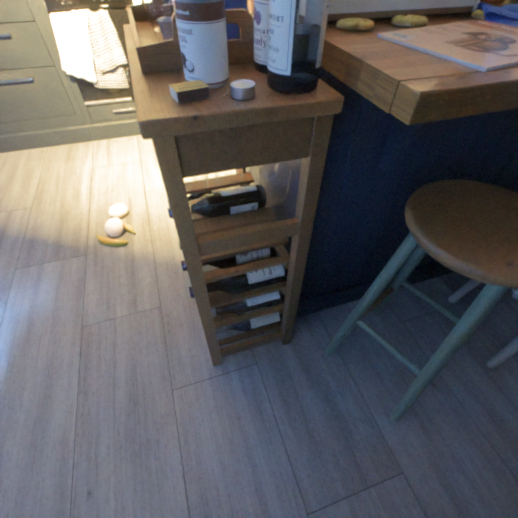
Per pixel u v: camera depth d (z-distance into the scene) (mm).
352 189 803
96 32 1691
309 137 526
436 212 624
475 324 623
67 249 1446
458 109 387
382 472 870
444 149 803
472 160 871
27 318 1194
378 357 1101
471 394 1018
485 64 407
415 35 510
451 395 1015
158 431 935
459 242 566
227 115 437
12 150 2042
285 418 963
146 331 1162
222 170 519
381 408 985
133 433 930
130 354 1100
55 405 982
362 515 807
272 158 533
